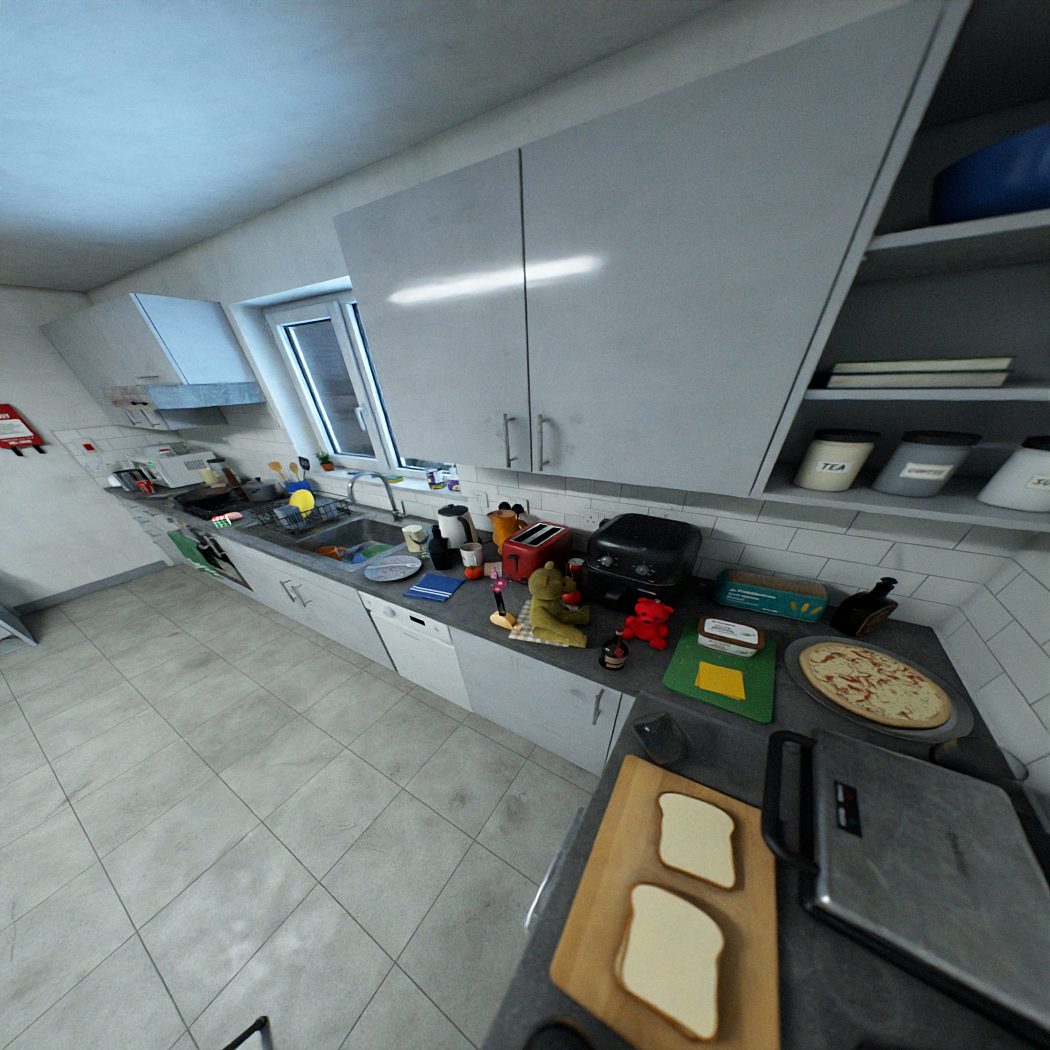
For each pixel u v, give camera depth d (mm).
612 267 615
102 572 2686
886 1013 396
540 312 713
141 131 837
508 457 912
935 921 401
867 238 466
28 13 565
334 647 2039
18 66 657
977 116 529
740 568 1138
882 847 465
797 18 565
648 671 852
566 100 740
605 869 506
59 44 618
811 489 713
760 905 468
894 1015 395
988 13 370
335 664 1918
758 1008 393
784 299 535
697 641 927
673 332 625
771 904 468
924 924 400
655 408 711
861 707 731
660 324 628
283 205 1203
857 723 713
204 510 1946
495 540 1372
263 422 2070
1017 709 665
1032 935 386
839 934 452
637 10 594
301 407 2024
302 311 1587
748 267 535
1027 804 576
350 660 1941
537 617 883
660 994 391
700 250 550
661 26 623
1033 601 713
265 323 1741
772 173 474
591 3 580
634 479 820
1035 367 633
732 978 413
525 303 720
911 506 614
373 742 1502
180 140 872
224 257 1476
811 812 547
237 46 633
